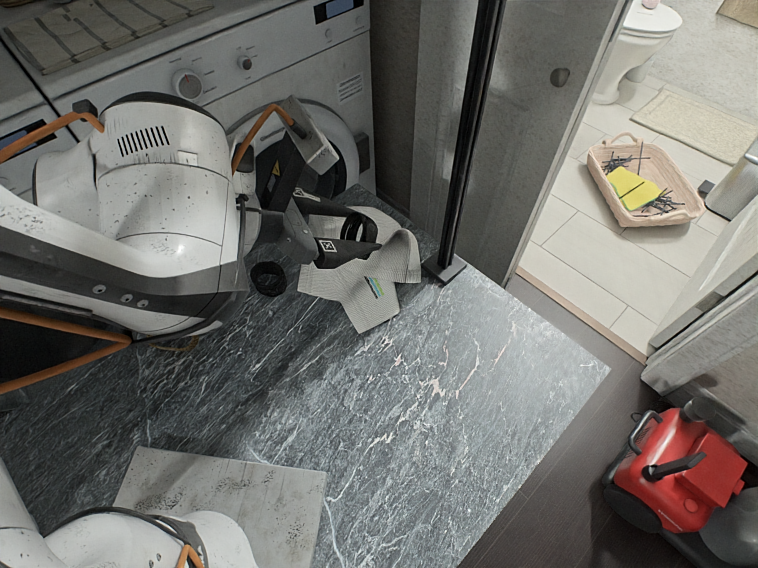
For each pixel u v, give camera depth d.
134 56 0.654
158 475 0.525
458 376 0.611
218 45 0.732
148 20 0.694
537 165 0.835
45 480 0.540
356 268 0.718
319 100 0.980
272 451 0.557
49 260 0.175
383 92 1.283
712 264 1.343
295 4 0.787
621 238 1.666
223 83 0.783
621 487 1.040
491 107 0.838
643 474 0.960
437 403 0.589
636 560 1.046
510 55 0.731
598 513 1.112
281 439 0.565
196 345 0.651
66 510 0.519
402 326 0.661
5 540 0.191
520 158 0.857
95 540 0.282
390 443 0.559
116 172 0.259
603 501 1.128
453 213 0.593
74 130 0.656
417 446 0.556
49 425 0.582
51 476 0.543
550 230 1.699
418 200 1.235
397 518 0.507
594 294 1.516
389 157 1.476
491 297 0.688
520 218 0.964
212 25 0.707
